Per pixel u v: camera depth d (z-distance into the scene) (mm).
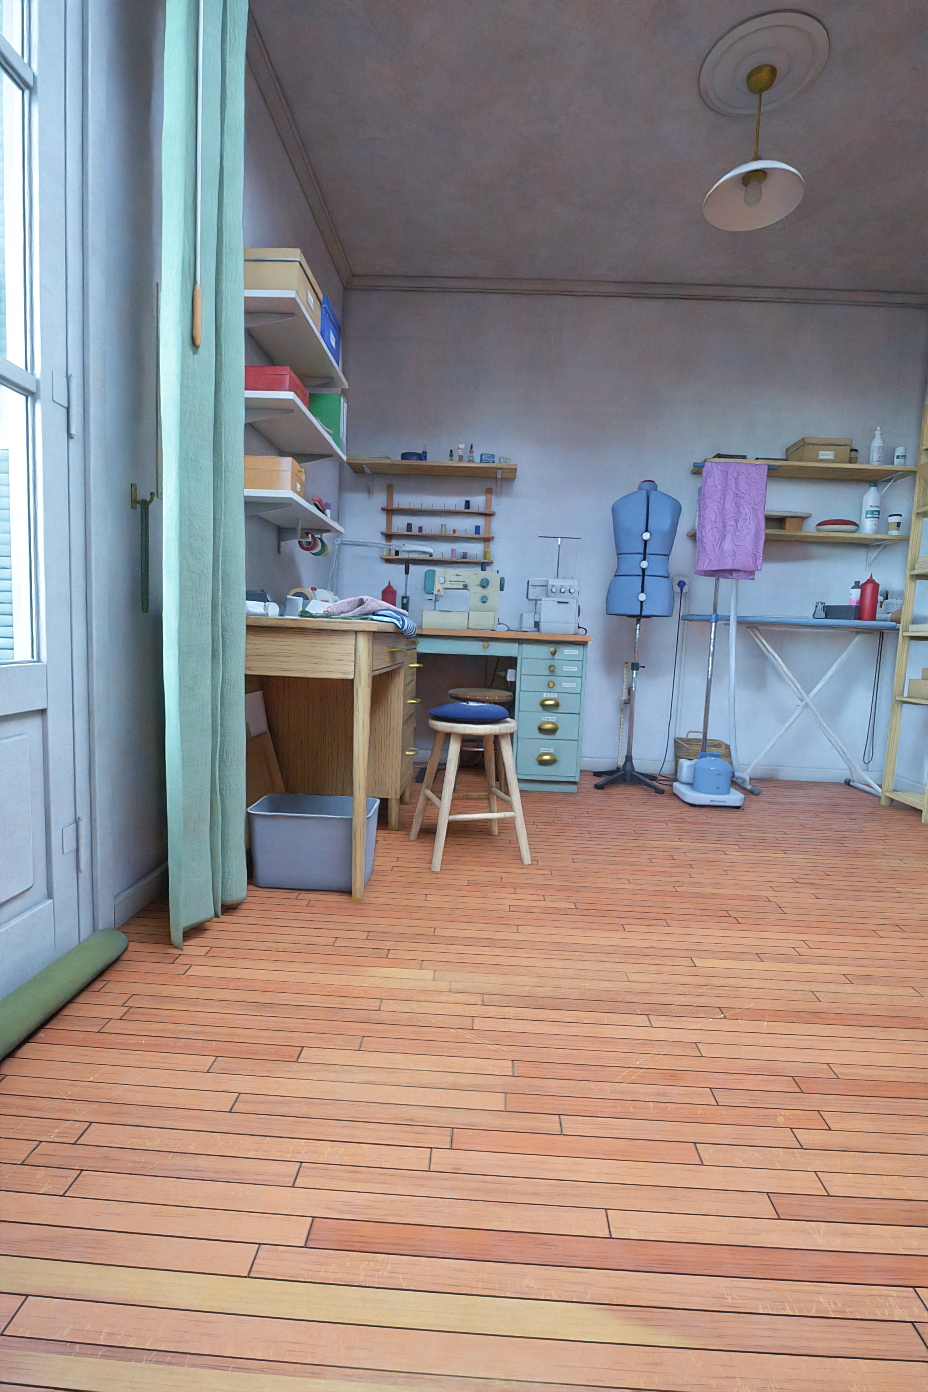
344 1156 870
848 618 3117
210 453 1350
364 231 2927
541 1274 717
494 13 1855
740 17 1829
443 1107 972
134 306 1461
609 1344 646
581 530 3441
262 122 2143
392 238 2972
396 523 3471
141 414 1515
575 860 2094
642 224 2790
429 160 2463
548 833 2372
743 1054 1126
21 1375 592
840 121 2180
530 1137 918
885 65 1955
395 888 1801
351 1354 627
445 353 3369
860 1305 693
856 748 3511
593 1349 641
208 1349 625
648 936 1571
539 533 3450
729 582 3442
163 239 1234
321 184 2623
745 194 2020
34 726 1233
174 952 1393
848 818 2763
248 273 1884
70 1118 912
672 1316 676
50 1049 1057
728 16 1828
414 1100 982
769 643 3468
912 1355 643
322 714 2296
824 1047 1155
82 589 1334
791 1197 831
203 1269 704
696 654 3488
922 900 1869
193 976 1302
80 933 1380
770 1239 770
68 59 1197
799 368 3314
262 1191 809
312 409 2455
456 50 1983
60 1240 729
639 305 3310
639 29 1884
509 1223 780
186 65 1229
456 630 2904
